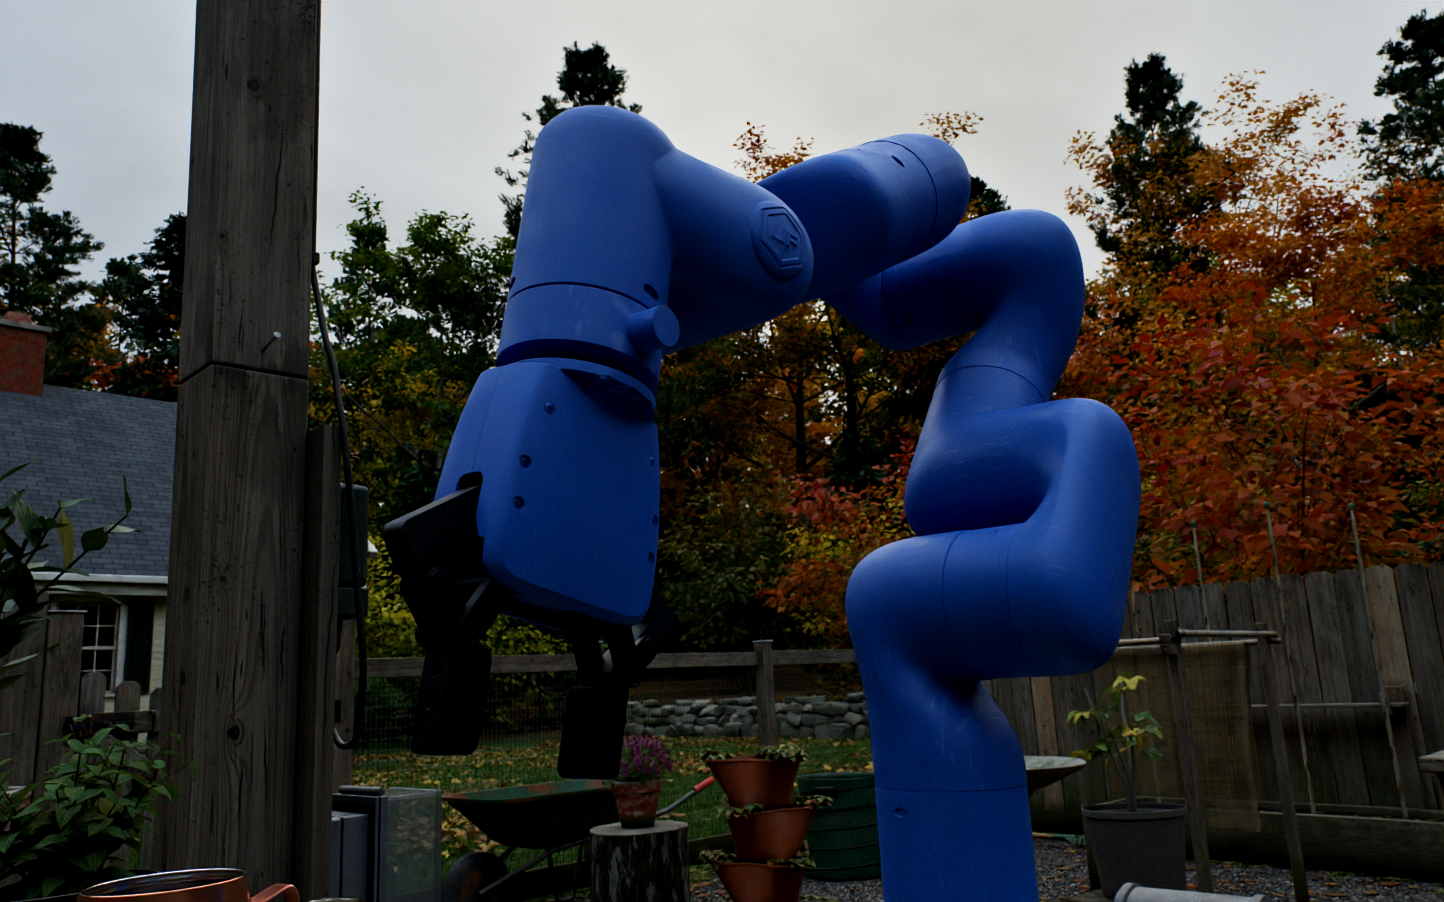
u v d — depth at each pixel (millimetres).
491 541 421
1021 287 805
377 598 24941
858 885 5443
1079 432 677
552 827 4850
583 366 461
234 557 942
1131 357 38497
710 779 5497
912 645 669
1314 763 5900
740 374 42629
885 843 669
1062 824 6892
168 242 38269
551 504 442
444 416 34204
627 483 480
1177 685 3887
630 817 4348
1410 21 35135
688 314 561
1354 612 5834
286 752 944
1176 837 4254
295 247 1031
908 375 40016
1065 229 819
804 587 21322
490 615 420
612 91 41376
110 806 705
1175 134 41029
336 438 993
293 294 1021
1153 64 42453
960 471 726
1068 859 5926
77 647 4256
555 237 485
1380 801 5666
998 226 815
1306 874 5261
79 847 717
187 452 978
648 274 493
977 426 737
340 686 4957
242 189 1005
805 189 672
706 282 533
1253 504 8181
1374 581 5782
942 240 776
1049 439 688
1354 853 5236
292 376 1009
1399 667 5662
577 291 473
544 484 441
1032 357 801
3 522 948
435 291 37171
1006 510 710
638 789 4339
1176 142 40018
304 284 1031
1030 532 638
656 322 469
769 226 543
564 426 454
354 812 1014
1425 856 5042
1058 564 617
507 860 6723
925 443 768
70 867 707
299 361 1014
